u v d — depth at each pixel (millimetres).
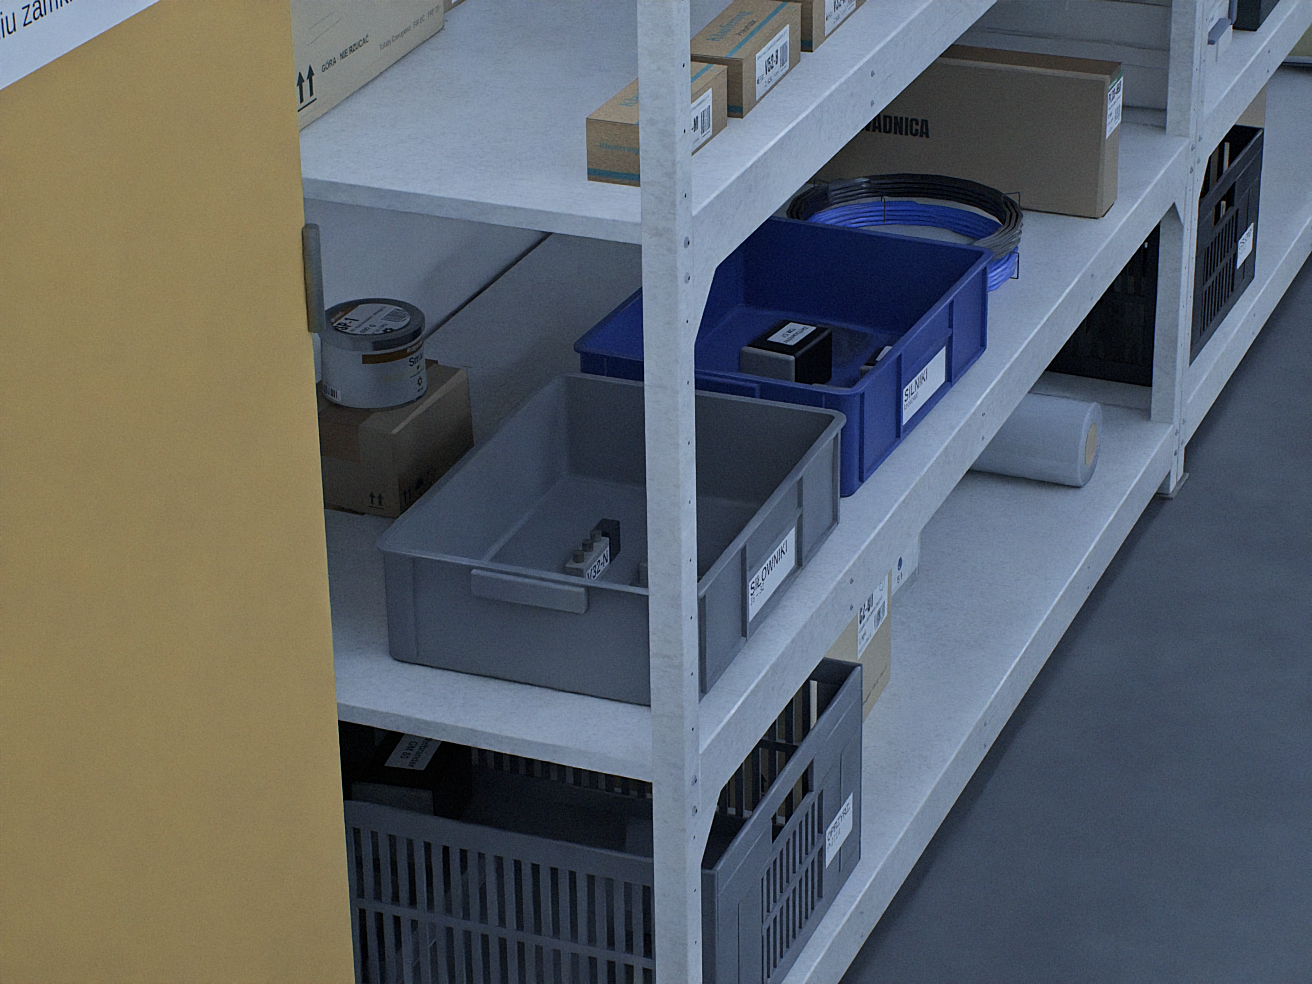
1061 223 3727
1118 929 3306
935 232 3710
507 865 2893
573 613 2749
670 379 2527
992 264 3564
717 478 3088
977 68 3710
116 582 1951
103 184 1870
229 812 2128
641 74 2431
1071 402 3950
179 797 2064
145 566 1980
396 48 2811
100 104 1854
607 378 3094
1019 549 3830
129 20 1869
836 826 3130
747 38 2708
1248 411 4399
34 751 1896
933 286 3404
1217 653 3809
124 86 1875
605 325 3209
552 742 2715
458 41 2873
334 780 2264
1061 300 3534
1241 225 4408
